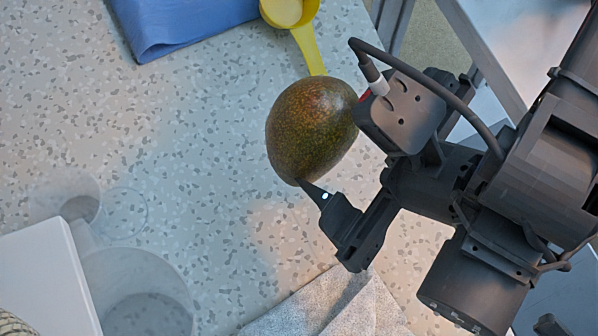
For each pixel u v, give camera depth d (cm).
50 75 85.8
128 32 85.1
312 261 80.9
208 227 81.5
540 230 48.0
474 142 152.5
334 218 60.4
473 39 91.0
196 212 81.9
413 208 60.3
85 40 87.1
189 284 79.8
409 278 80.7
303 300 78.1
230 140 84.3
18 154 83.1
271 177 83.3
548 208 46.7
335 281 79.4
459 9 90.3
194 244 81.0
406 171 59.4
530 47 88.5
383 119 53.7
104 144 83.7
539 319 59.0
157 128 84.4
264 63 87.0
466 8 89.7
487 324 51.6
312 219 82.1
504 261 51.4
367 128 55.5
